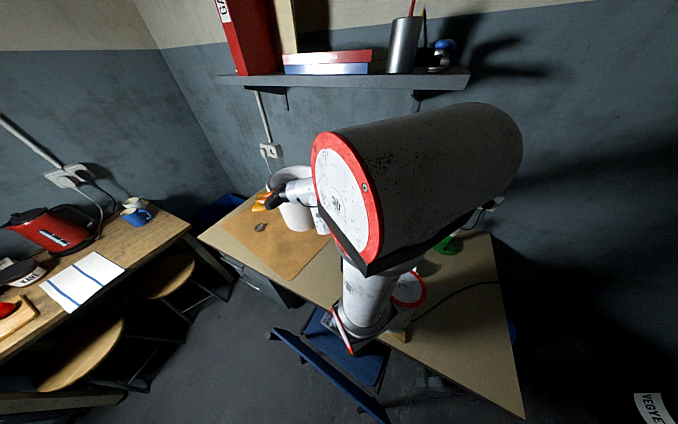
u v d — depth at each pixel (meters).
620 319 0.835
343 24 0.611
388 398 0.968
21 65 0.742
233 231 0.930
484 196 0.144
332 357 0.761
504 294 1.067
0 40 0.694
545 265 0.833
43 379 0.740
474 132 0.125
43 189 0.873
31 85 0.772
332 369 0.565
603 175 0.558
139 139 1.117
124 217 0.939
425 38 0.544
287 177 0.905
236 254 0.823
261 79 0.611
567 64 0.459
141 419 0.949
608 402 0.859
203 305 1.377
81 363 0.775
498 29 0.473
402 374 1.037
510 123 0.138
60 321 0.704
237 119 1.155
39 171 0.849
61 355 0.799
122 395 0.989
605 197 0.588
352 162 0.101
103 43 0.899
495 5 0.452
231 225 0.964
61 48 0.807
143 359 1.141
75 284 0.752
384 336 0.563
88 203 1.012
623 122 0.477
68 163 0.914
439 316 0.598
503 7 0.449
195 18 0.843
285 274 0.734
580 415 0.896
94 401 0.882
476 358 0.514
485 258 0.753
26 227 0.758
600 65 0.439
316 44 0.686
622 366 1.007
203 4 0.784
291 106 0.910
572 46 0.440
